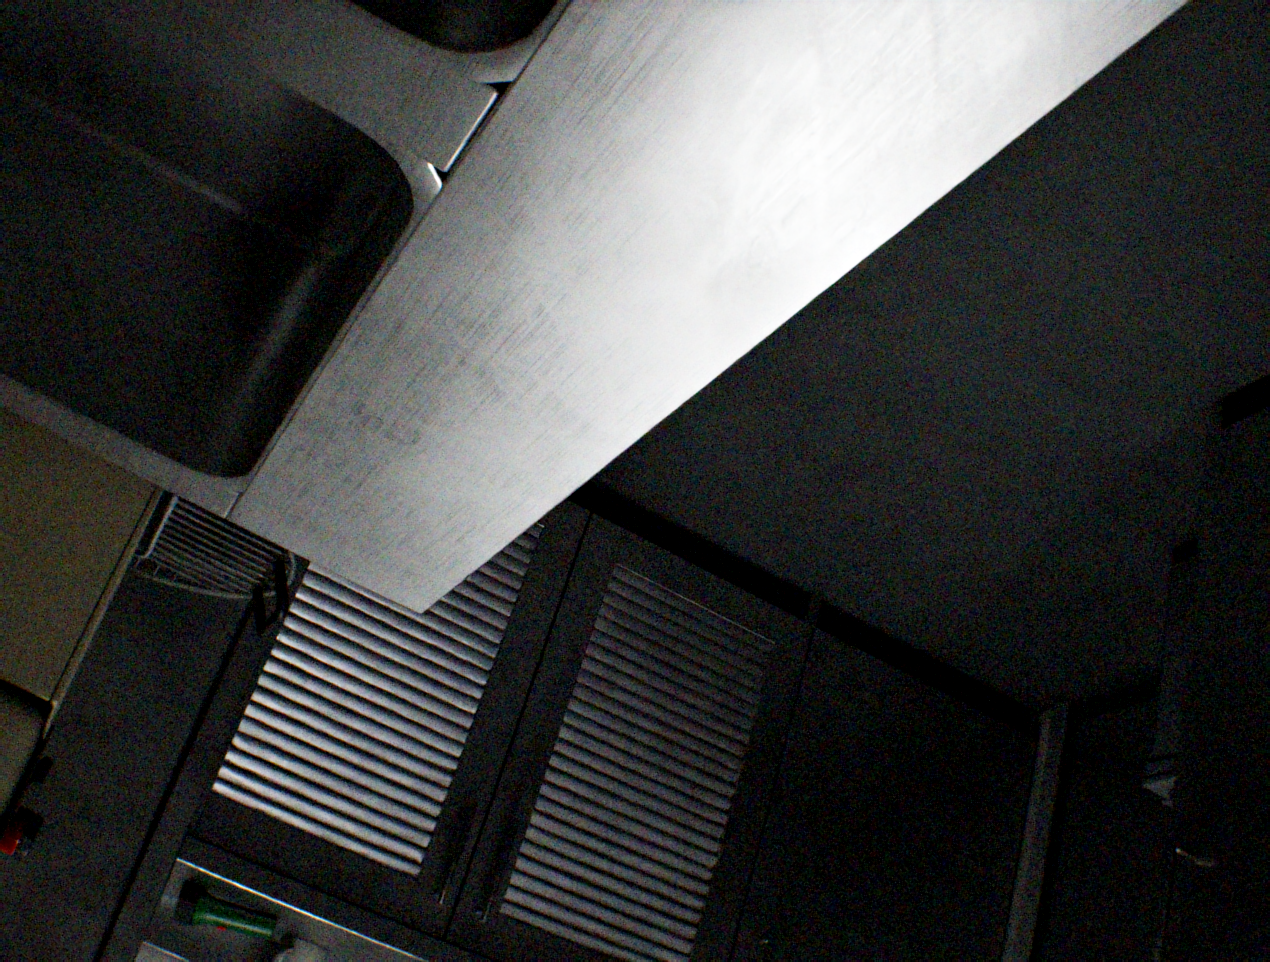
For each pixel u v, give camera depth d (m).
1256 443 1.671
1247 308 1.648
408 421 0.630
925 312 1.840
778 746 2.436
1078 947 2.336
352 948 2.104
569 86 0.423
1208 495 1.712
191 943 2.245
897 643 2.688
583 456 0.612
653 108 0.421
